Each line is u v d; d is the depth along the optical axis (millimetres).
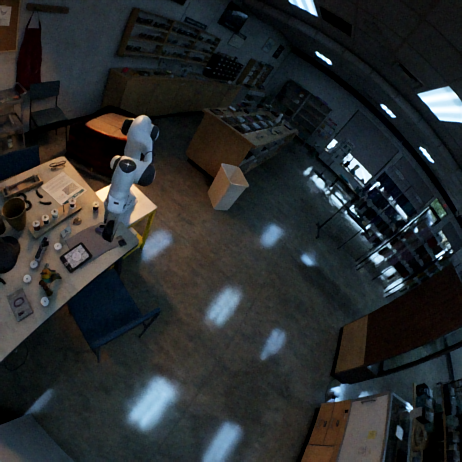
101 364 1280
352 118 6567
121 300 1253
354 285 3675
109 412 1086
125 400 1206
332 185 6195
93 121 2028
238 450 1294
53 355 1105
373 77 2695
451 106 1434
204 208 2851
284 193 4252
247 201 3429
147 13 1866
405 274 3796
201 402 1470
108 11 1467
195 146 3038
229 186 2625
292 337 2324
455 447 1225
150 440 1089
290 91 7023
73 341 1258
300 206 4283
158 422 1211
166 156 3111
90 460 783
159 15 1938
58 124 2260
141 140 883
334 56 3072
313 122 7309
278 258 3003
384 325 2053
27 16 831
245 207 3308
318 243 3809
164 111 3590
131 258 1947
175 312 1870
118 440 980
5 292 661
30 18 858
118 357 1385
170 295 1944
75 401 1003
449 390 1751
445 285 1546
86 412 997
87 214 1163
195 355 1715
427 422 1655
